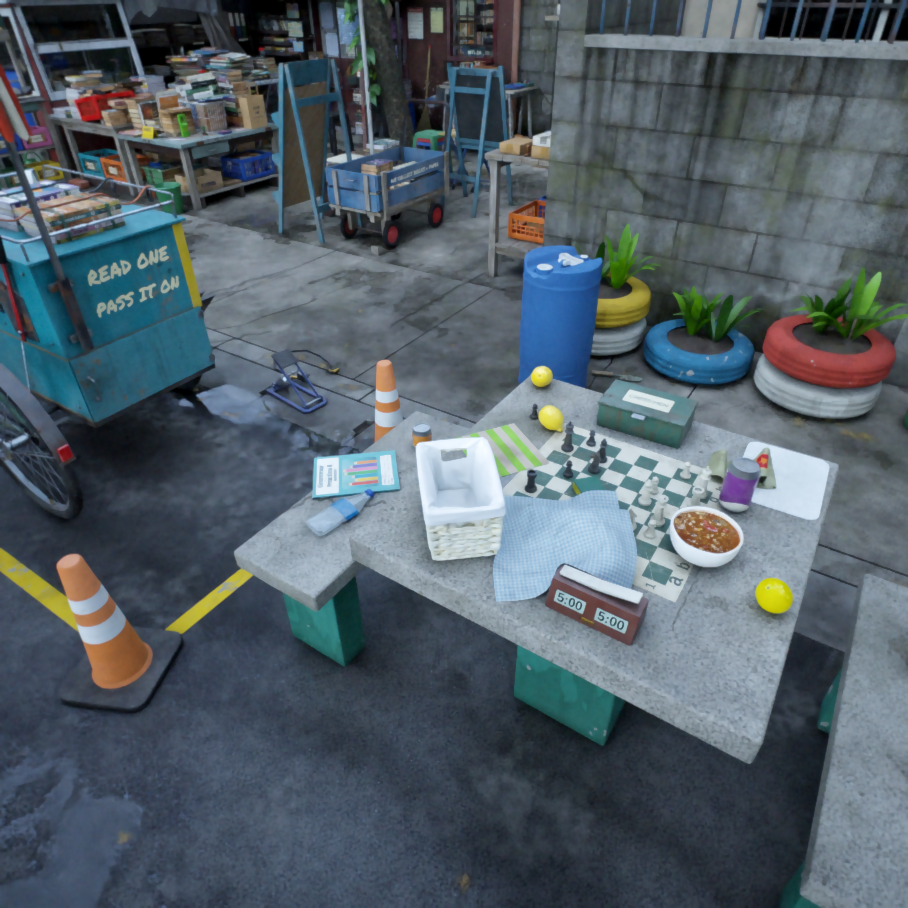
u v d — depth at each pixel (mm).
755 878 1462
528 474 1433
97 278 2293
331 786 1634
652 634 1140
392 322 3873
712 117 3101
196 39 8001
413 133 7386
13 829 1554
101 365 2397
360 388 3243
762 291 3374
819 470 1515
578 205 3690
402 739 1735
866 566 2241
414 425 2067
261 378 3329
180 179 5830
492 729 1757
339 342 3660
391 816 1574
